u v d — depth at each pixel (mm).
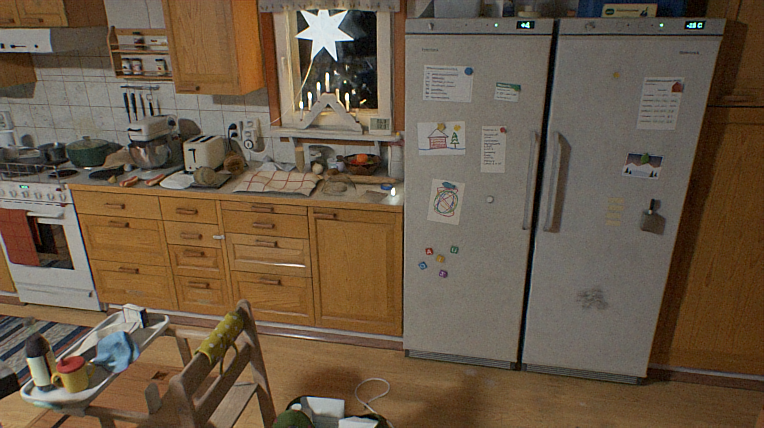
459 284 2605
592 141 2220
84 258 3132
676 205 2250
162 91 3258
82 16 2960
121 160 3175
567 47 2102
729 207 2308
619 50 2069
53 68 3350
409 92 2296
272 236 2816
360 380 2747
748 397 2610
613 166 2241
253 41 2927
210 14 2689
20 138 3606
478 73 2208
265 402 1922
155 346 3030
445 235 2519
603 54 2085
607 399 2604
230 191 2790
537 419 2484
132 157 2940
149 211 2912
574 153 2253
